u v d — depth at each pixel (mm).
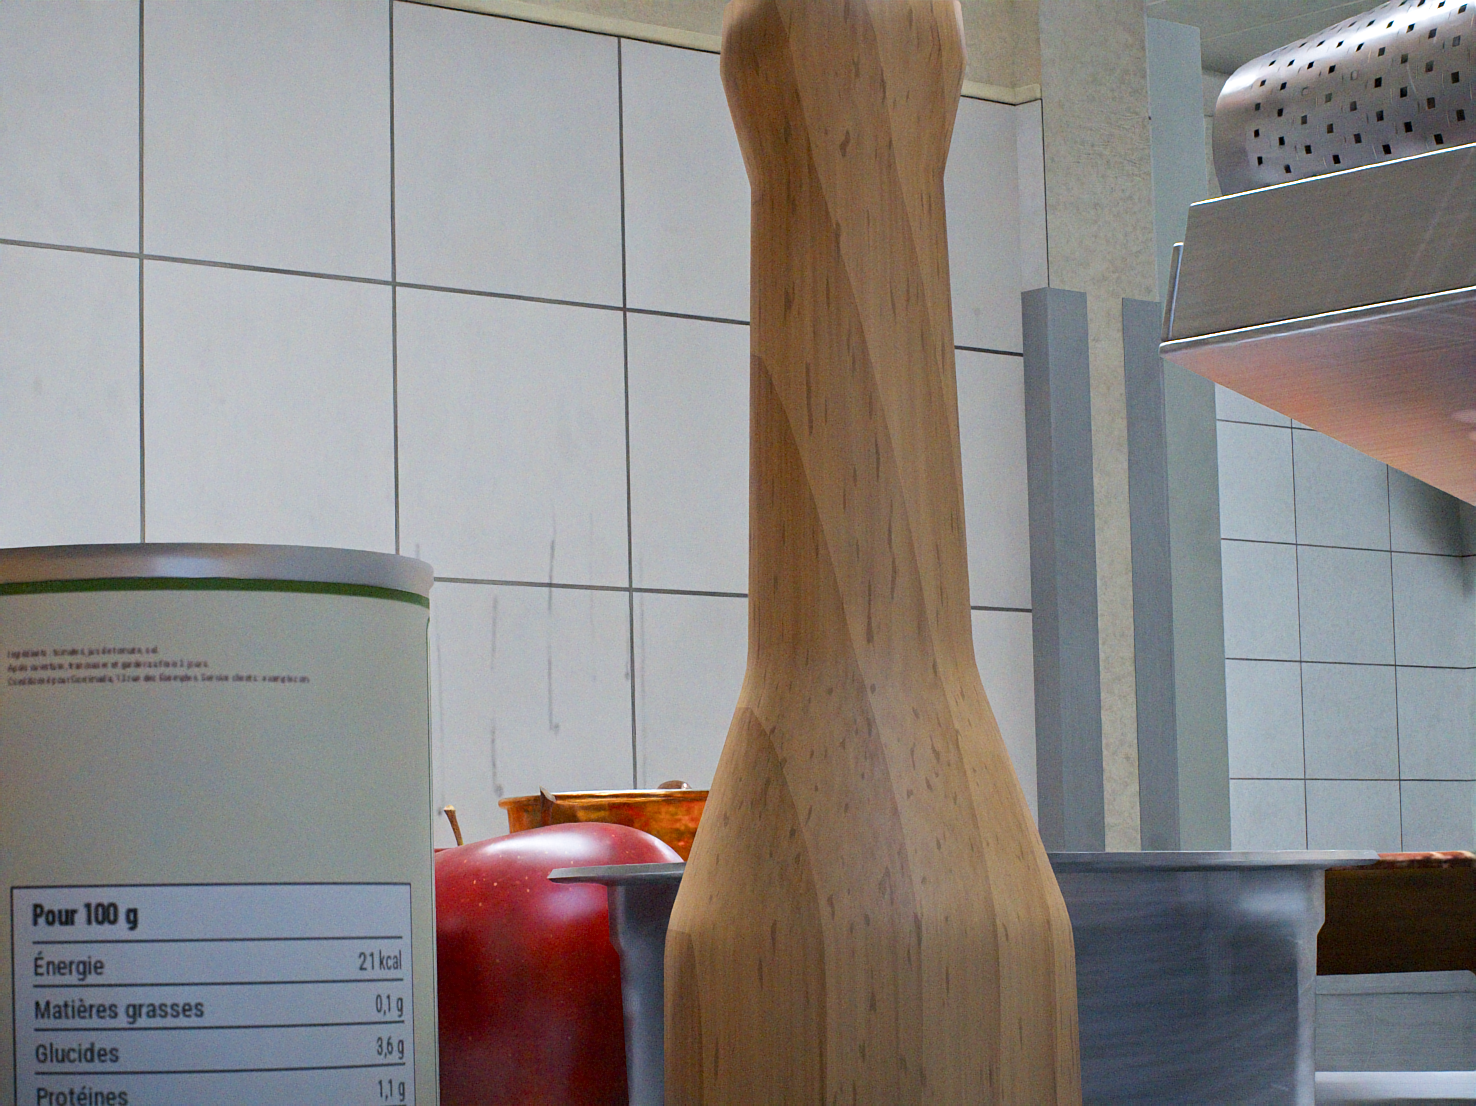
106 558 634
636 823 1168
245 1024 631
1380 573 6568
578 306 2674
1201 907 778
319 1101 637
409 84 2596
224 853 633
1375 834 6498
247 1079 631
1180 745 3459
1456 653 6685
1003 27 2982
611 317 2693
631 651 2676
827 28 494
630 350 2701
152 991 628
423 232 2592
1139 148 3026
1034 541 2938
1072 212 2969
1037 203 2954
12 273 2379
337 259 2543
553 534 2641
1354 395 745
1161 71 3529
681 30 2756
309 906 640
